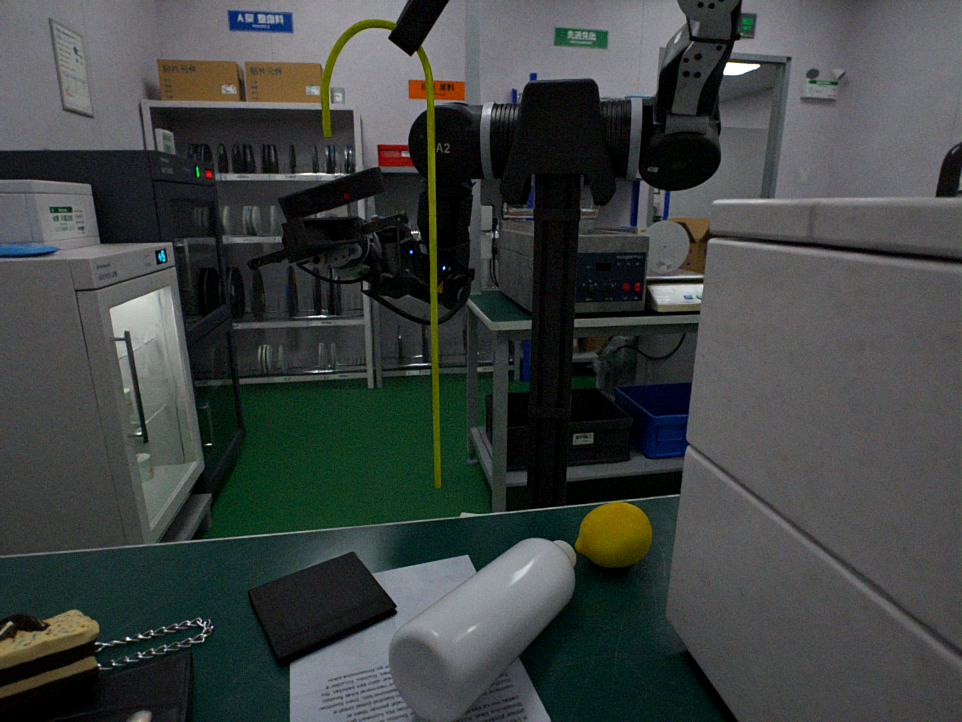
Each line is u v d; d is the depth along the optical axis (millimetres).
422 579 498
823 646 265
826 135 3846
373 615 441
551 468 830
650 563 521
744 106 10362
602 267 1620
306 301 3210
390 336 3678
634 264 1635
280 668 400
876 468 233
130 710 338
